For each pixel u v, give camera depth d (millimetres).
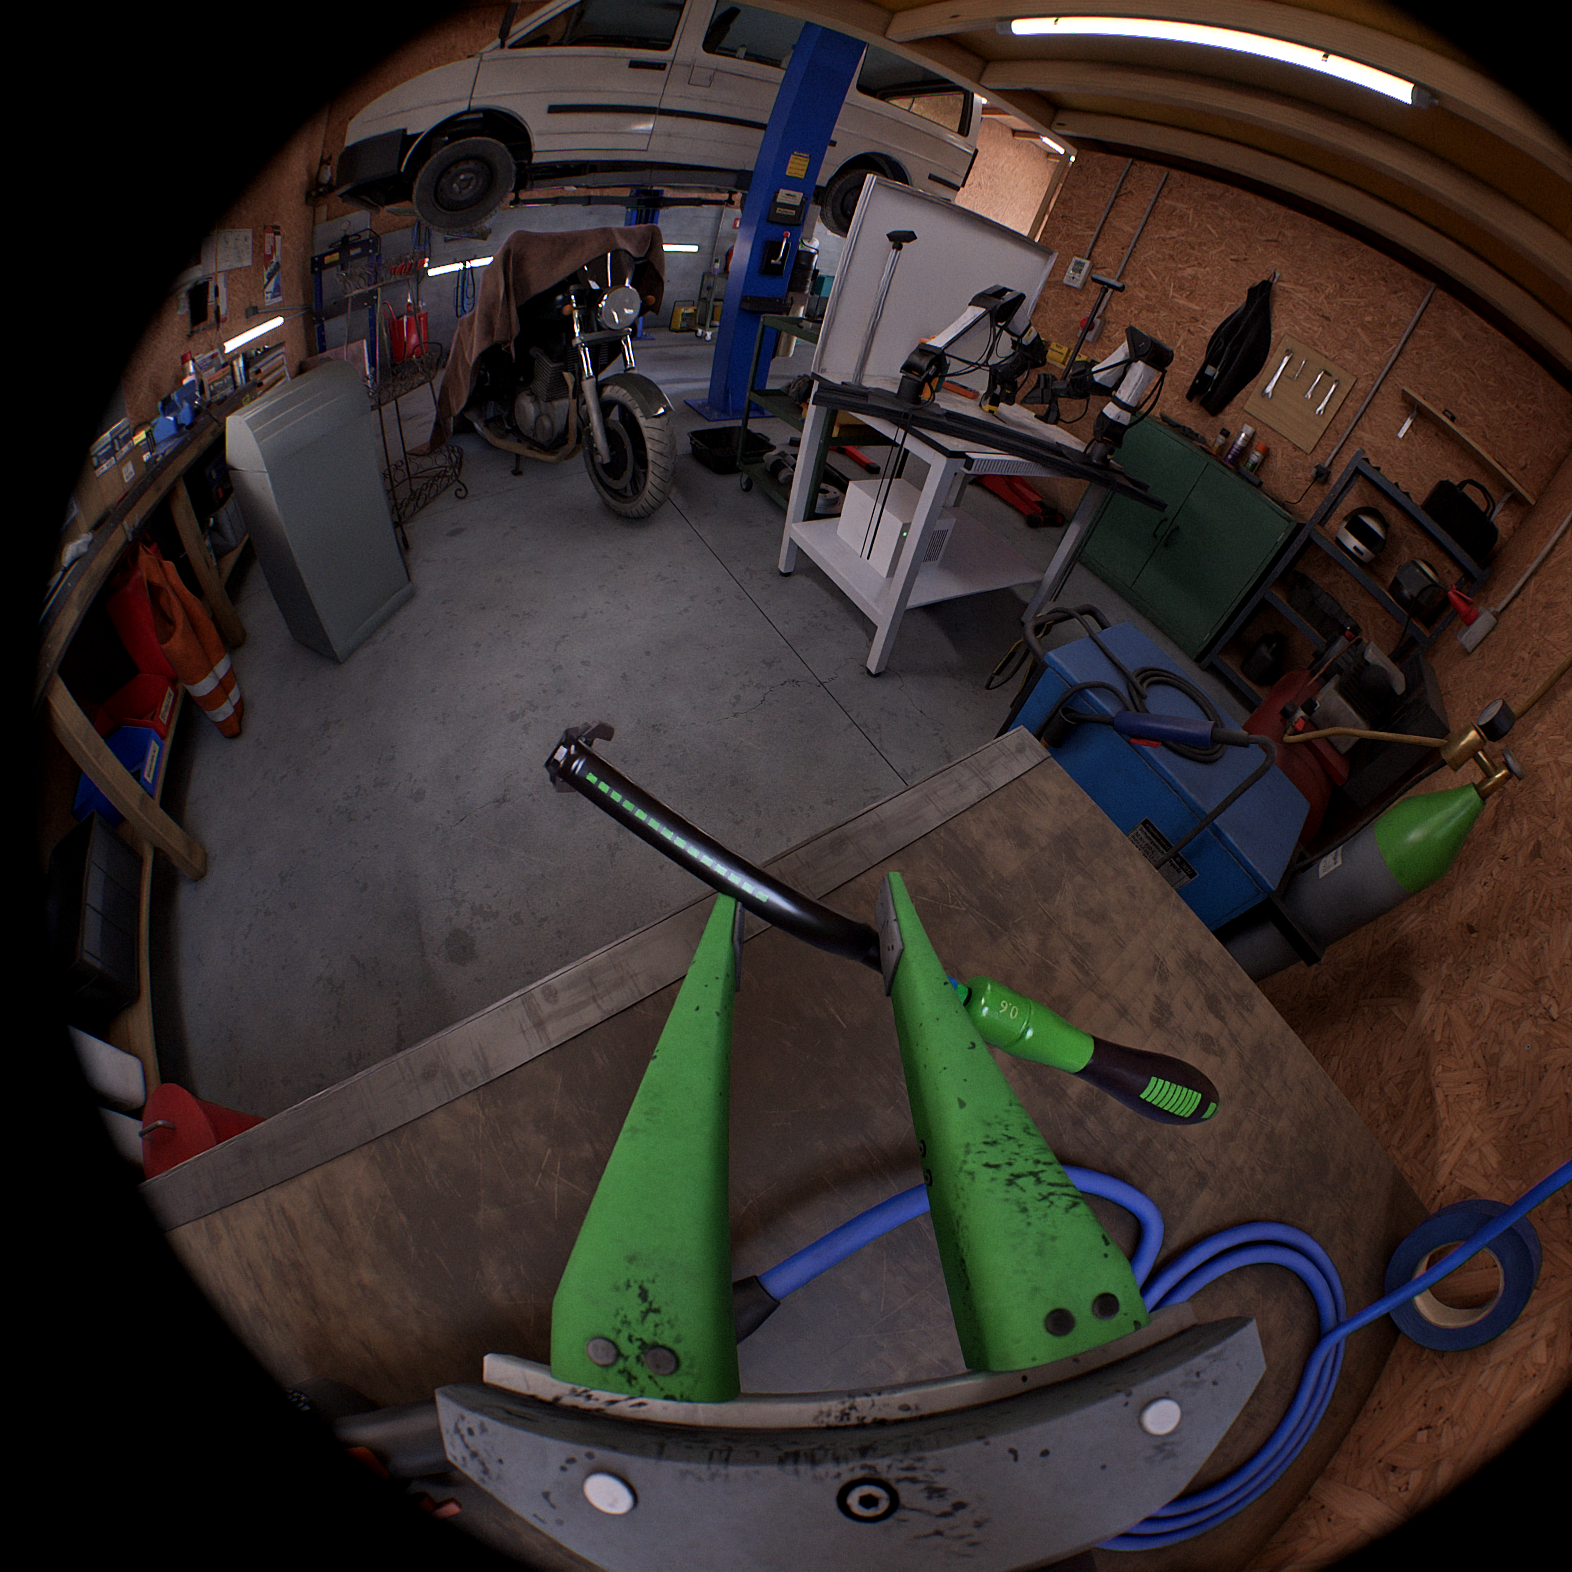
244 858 590
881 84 2132
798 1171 180
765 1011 221
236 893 536
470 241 2108
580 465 2034
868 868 282
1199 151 1138
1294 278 1431
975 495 2910
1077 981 277
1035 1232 60
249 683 800
